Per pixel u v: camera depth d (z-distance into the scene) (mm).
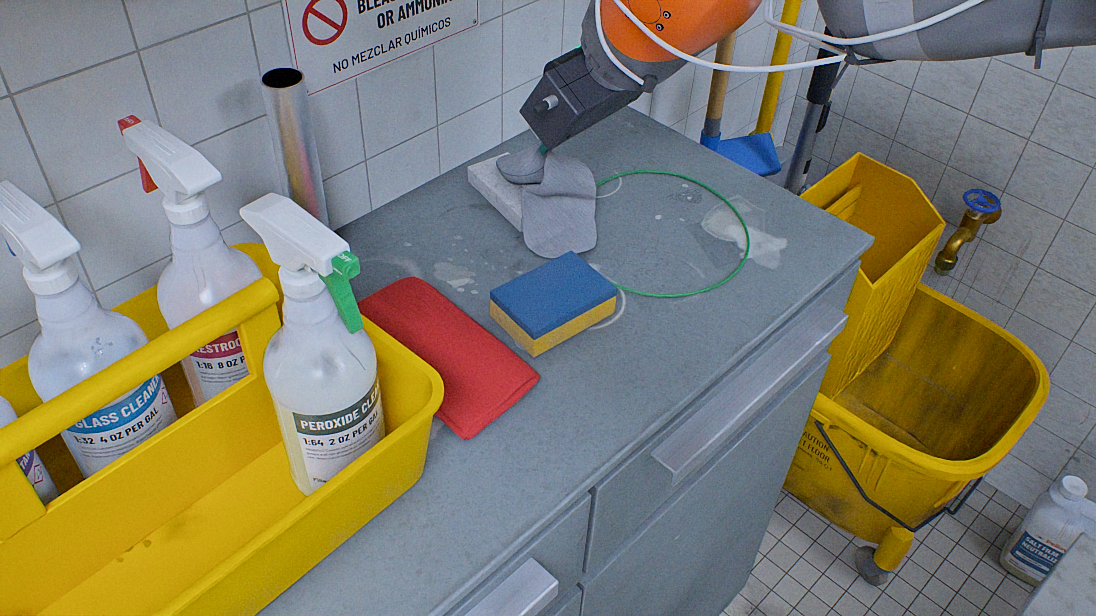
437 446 844
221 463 787
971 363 1727
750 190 1149
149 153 671
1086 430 1705
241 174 927
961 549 1814
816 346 1018
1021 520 1869
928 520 1595
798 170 1389
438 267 1023
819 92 1289
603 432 862
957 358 1746
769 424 1177
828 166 1835
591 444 852
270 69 838
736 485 1218
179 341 676
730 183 1158
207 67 836
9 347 838
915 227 1603
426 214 1091
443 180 1141
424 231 1068
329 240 604
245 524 773
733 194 1142
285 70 843
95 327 678
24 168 761
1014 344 1641
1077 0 575
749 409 952
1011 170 1567
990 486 1928
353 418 718
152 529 761
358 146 1024
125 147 818
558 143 904
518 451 843
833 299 1096
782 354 1004
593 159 1186
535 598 784
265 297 718
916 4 588
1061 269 1588
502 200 1080
